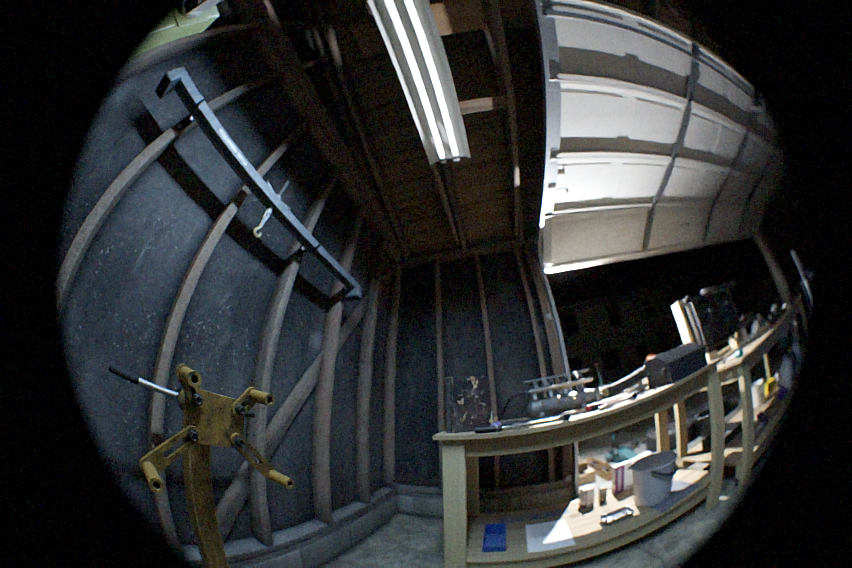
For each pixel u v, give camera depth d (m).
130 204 0.213
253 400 0.335
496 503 1.075
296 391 0.852
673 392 0.556
